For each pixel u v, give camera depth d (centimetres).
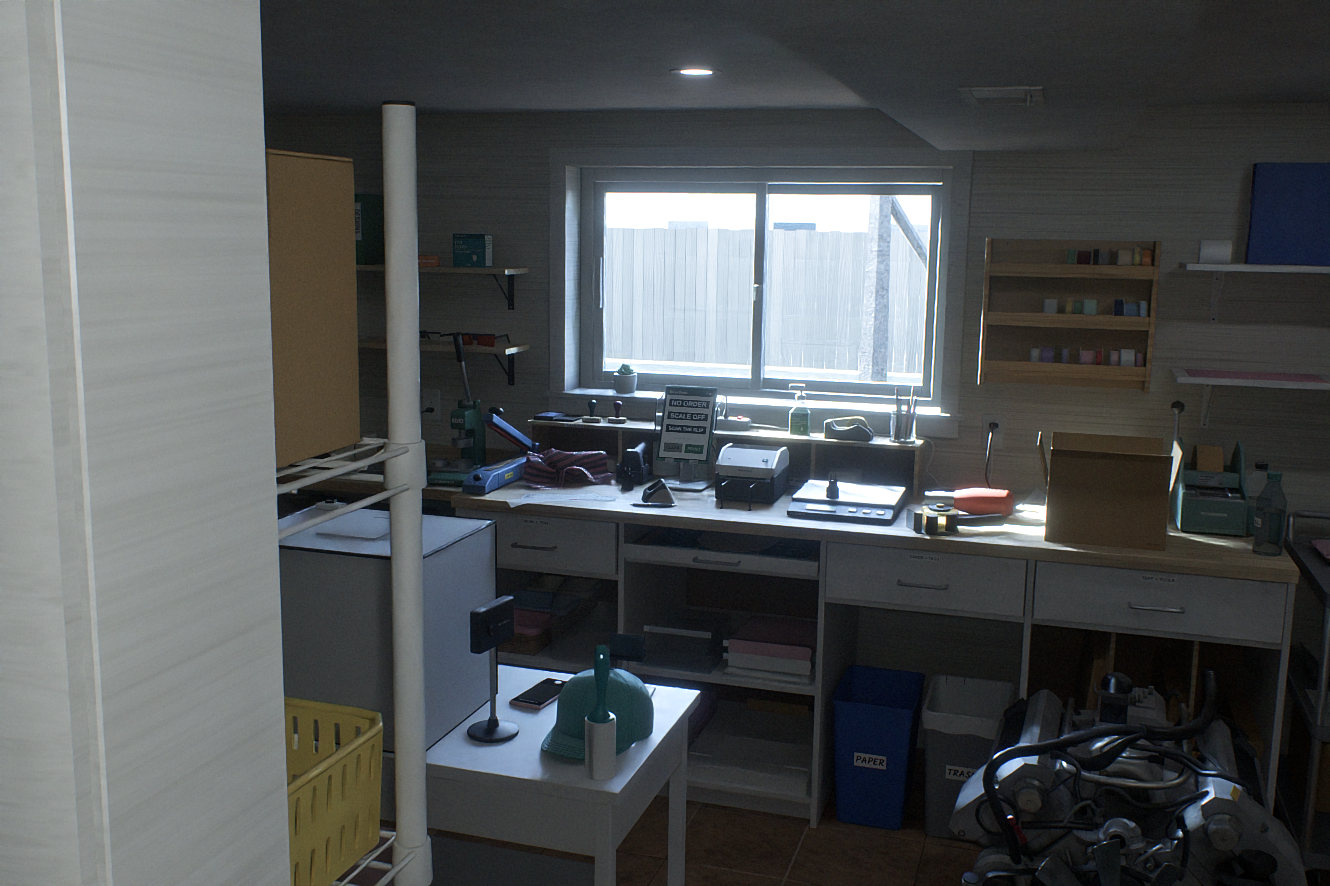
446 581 227.6
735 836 358.4
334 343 94.0
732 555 357.2
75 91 46.7
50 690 49.1
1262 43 252.3
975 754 351.1
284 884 63.2
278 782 62.1
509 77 331.1
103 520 49.5
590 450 439.4
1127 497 329.0
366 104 412.2
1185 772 273.4
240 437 57.5
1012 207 388.6
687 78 326.7
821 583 352.4
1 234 46.3
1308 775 316.9
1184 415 382.6
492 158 438.1
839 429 398.1
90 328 48.2
